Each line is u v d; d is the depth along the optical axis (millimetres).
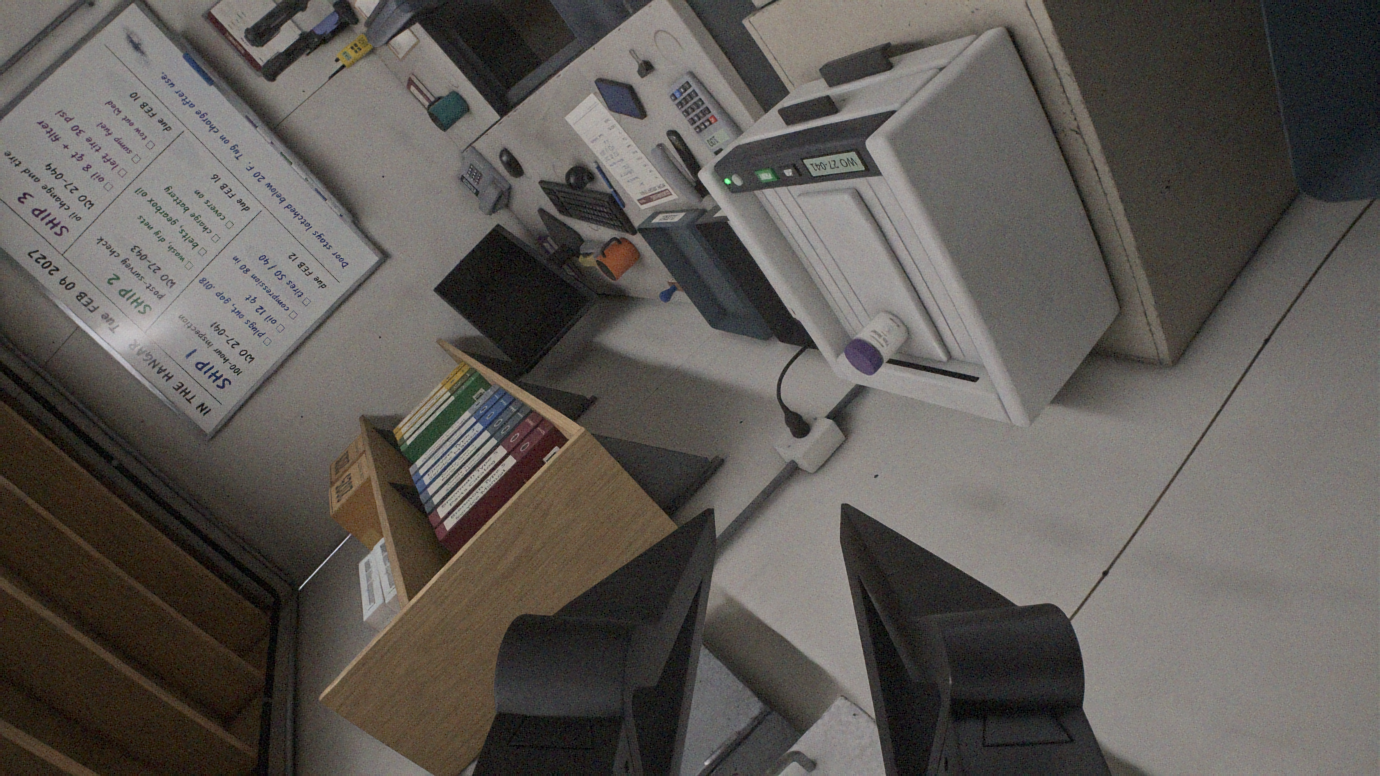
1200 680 592
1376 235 757
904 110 639
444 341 2442
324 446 2544
